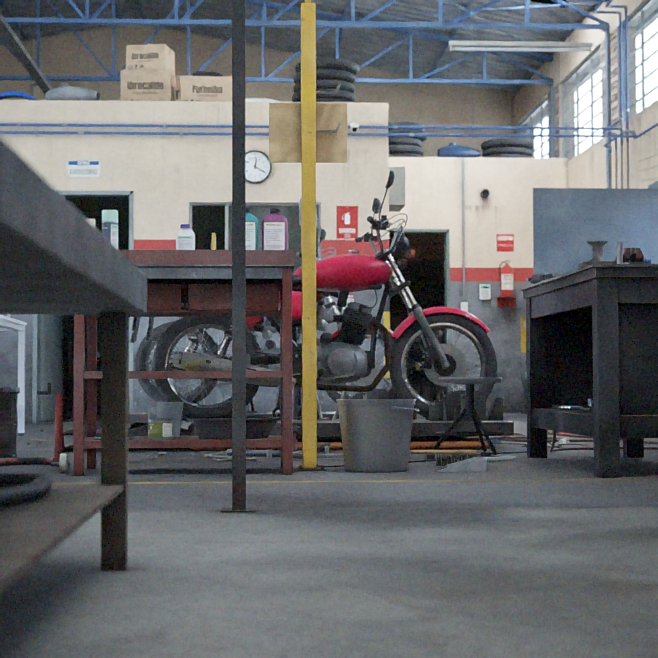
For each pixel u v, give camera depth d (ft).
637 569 9.132
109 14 60.594
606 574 8.903
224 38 62.581
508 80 54.690
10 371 40.890
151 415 31.515
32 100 41.225
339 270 25.158
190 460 21.719
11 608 7.645
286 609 7.584
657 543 10.571
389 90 62.955
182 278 18.432
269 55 62.731
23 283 6.466
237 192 13.366
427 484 16.594
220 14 58.634
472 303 51.931
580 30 50.230
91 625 7.107
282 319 18.490
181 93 42.179
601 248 19.244
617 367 17.726
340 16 54.439
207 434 18.805
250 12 57.390
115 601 7.876
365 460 18.813
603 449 17.677
